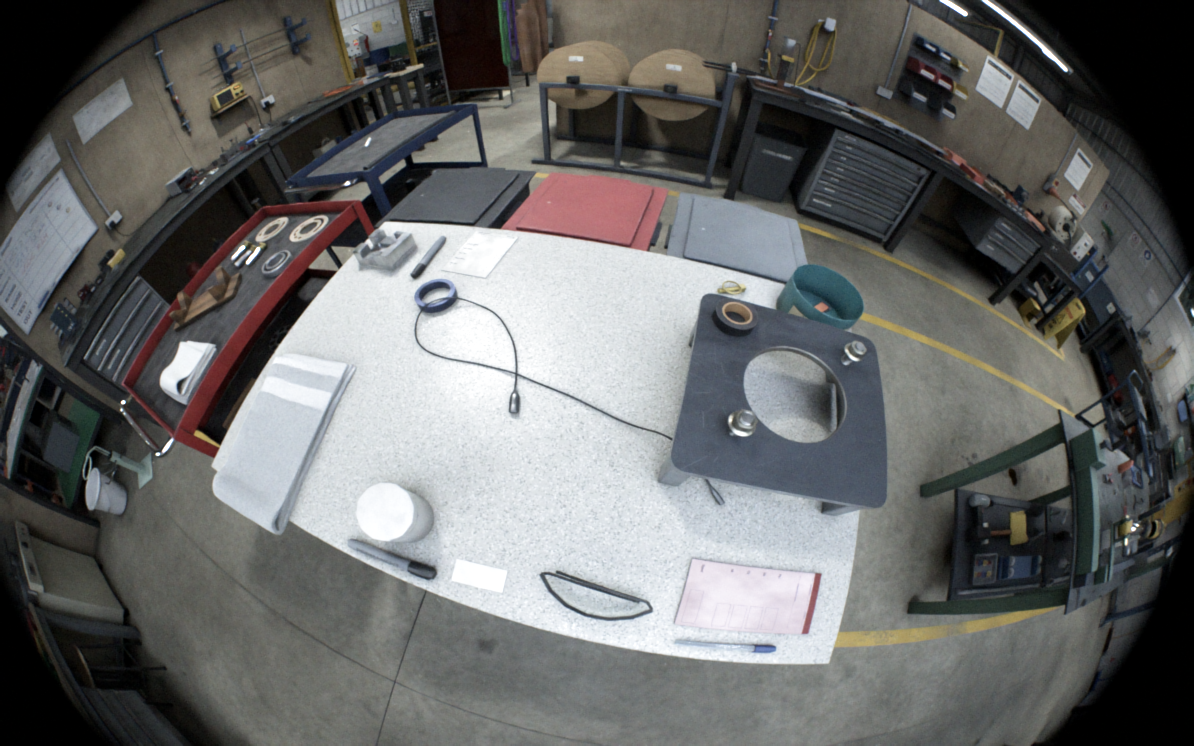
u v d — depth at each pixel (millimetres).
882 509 1195
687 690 904
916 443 1333
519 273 703
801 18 1142
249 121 1441
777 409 558
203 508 1141
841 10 931
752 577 427
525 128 2864
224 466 473
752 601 410
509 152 2562
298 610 985
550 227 906
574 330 632
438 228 790
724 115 1718
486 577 436
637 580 437
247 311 661
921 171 1412
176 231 1351
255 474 472
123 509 1019
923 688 724
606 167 2333
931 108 1274
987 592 765
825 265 1903
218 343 616
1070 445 457
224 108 1099
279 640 900
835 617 388
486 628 1026
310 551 1115
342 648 932
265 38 980
